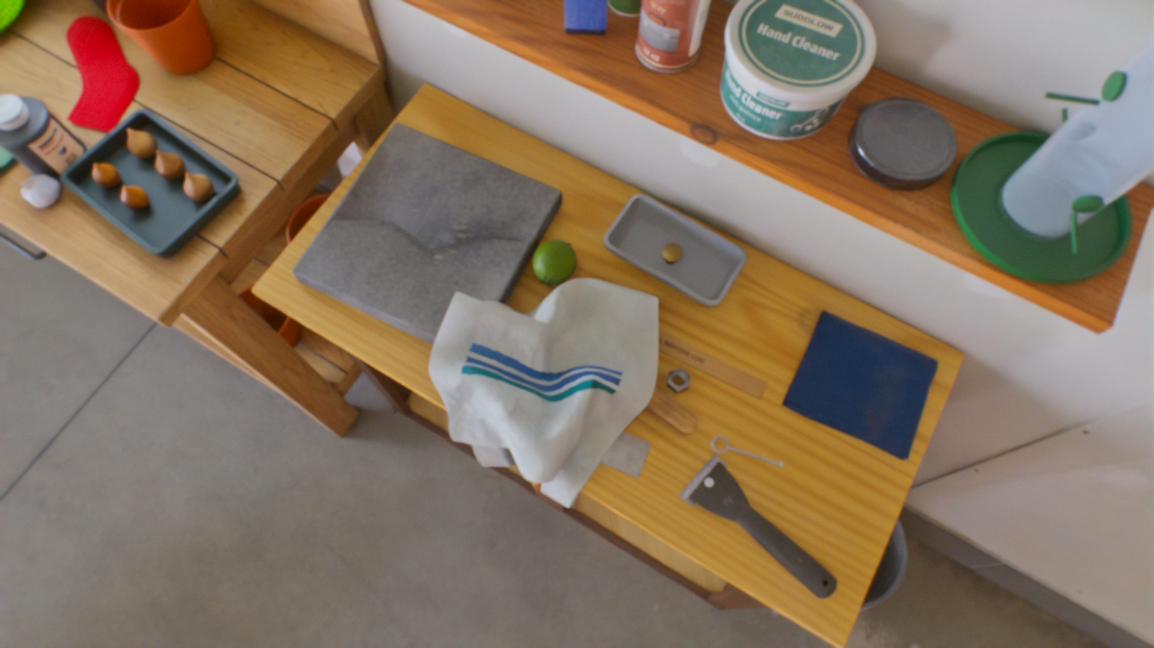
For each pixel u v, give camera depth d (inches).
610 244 42.34
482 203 43.25
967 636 67.71
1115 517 47.09
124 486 72.92
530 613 68.44
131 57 48.81
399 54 47.64
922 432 39.50
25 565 70.05
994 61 25.92
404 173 44.05
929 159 26.20
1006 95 26.77
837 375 40.50
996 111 27.56
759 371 40.82
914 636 67.71
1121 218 25.68
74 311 80.20
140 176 45.08
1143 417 37.33
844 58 25.12
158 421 75.47
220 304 46.50
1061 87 25.39
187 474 73.38
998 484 52.00
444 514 71.90
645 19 26.84
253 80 48.08
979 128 27.54
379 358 41.10
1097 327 24.81
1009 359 39.75
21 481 73.10
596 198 45.12
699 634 67.76
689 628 67.96
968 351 41.16
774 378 40.67
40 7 50.48
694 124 27.60
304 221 68.34
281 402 76.26
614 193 45.26
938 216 26.08
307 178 48.74
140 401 76.29
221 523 71.56
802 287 42.81
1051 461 45.61
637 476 38.52
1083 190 26.27
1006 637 67.68
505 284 41.22
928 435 39.44
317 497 72.52
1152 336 32.74
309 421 75.48
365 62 48.66
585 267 43.30
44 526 71.44
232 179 43.52
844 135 27.41
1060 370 38.18
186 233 42.73
